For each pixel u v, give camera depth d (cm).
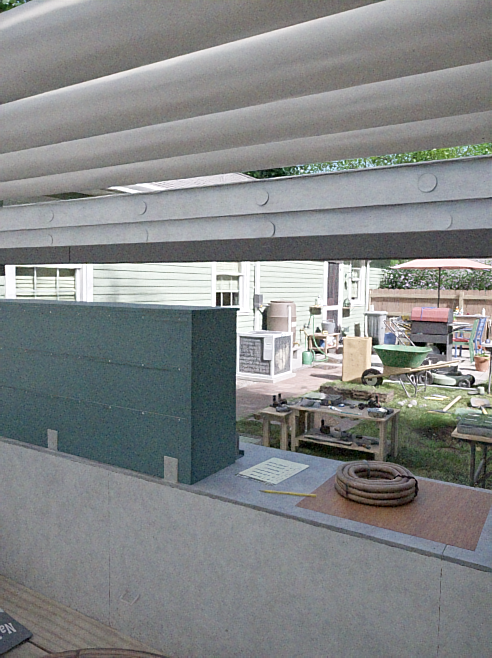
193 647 151.9
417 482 142.8
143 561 160.3
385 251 59.9
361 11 16.4
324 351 1155.3
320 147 28.2
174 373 151.7
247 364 870.1
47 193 41.1
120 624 167.0
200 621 150.0
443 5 15.1
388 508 137.0
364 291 1488.0
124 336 161.1
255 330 928.4
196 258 73.8
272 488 149.6
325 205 93.8
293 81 18.4
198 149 27.2
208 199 106.8
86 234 121.7
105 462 168.5
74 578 177.3
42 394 182.5
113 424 165.7
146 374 157.3
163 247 76.8
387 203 84.2
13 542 194.0
